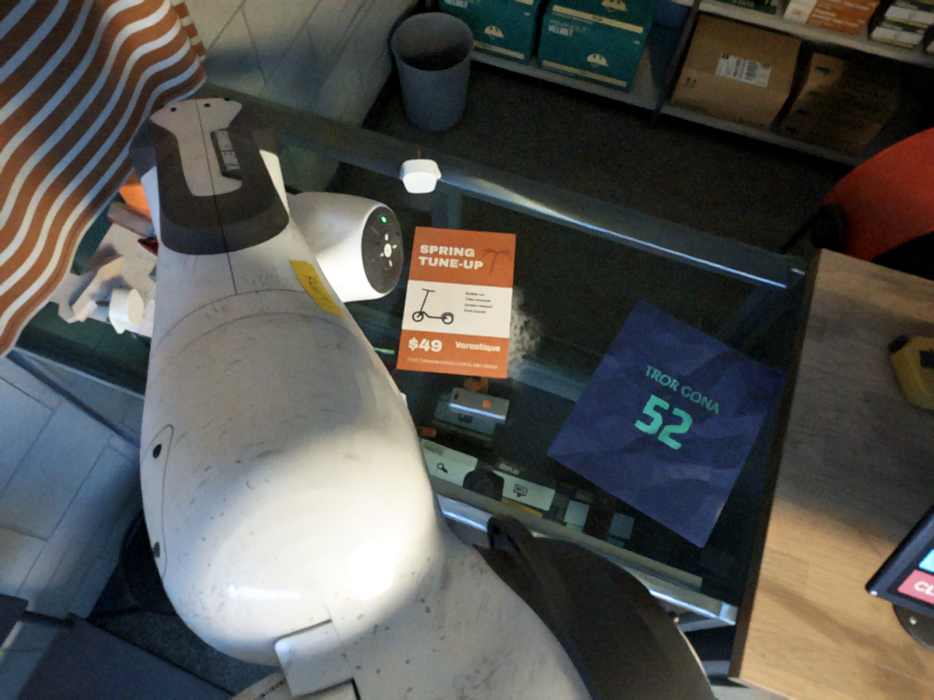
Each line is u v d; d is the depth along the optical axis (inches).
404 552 8.86
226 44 53.78
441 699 8.08
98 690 47.45
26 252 26.42
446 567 9.15
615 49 82.16
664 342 36.09
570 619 8.57
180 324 11.92
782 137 84.16
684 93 83.93
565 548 9.70
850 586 32.30
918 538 26.09
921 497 33.98
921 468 34.57
